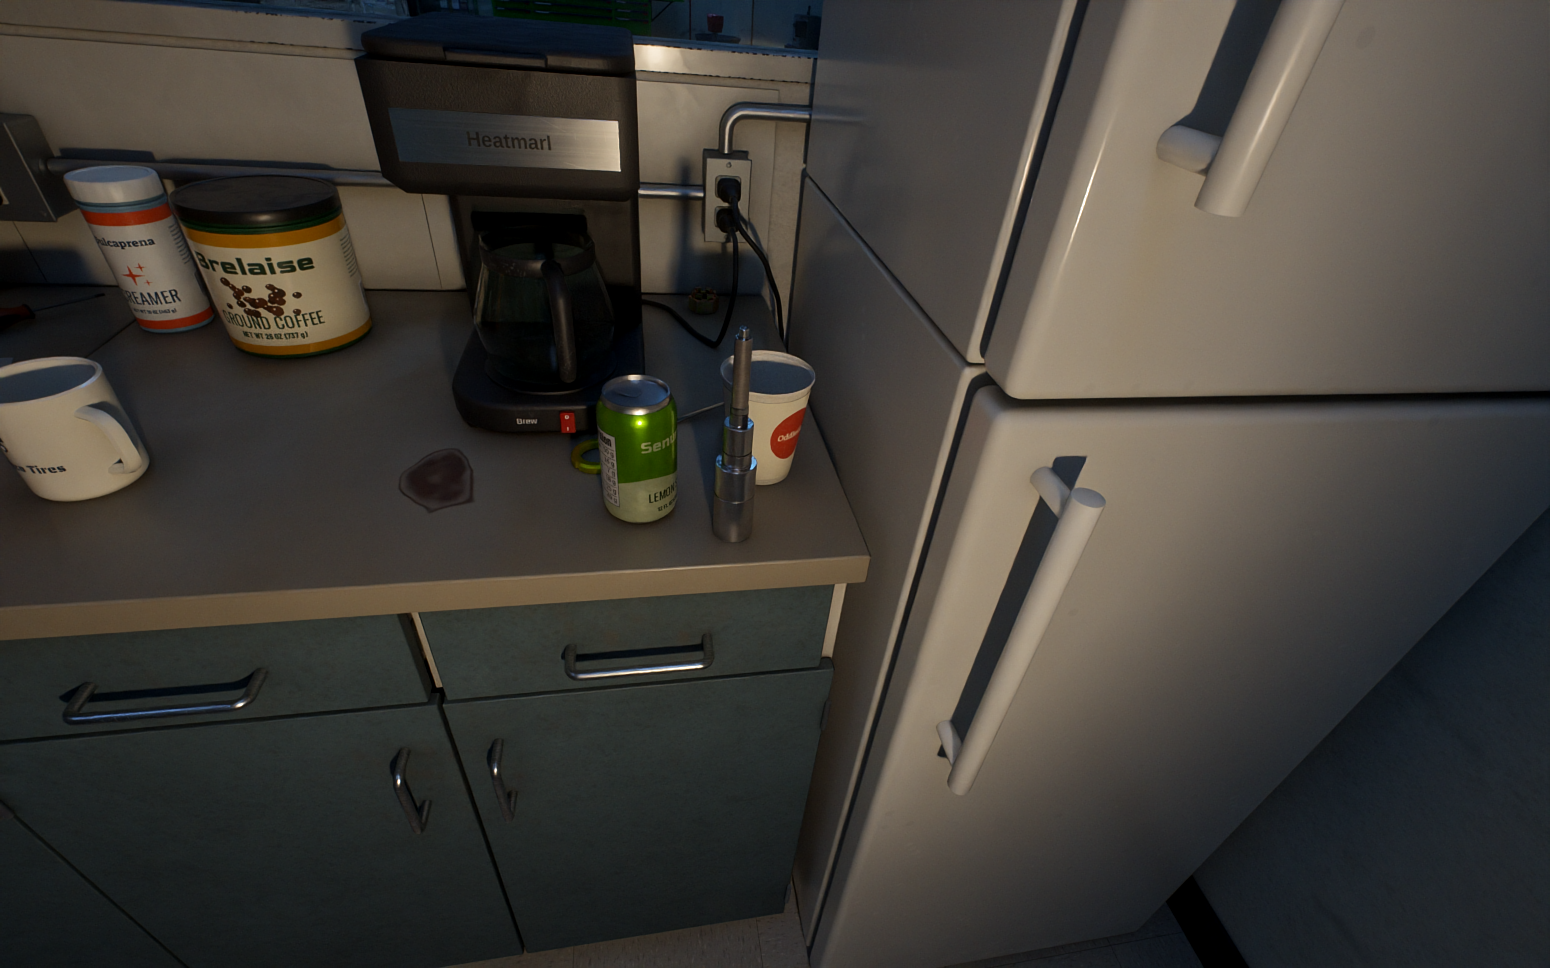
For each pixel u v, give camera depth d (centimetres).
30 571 51.7
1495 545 64.6
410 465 65.9
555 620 62.5
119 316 84.7
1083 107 35.8
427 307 94.0
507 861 86.6
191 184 75.5
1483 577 77.9
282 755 67.2
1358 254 42.2
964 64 48.3
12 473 60.2
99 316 84.2
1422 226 41.7
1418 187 40.1
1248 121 30.3
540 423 70.2
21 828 67.0
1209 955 118.0
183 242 80.6
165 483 60.9
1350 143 37.7
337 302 80.0
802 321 98.4
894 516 65.3
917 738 67.5
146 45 77.5
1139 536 54.8
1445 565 65.2
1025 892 98.1
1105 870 98.3
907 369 60.7
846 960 102.2
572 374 66.1
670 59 87.0
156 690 59.3
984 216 46.4
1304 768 100.3
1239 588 61.6
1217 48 33.5
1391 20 34.1
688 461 70.2
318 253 76.1
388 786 73.1
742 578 59.9
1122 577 57.6
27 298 86.4
